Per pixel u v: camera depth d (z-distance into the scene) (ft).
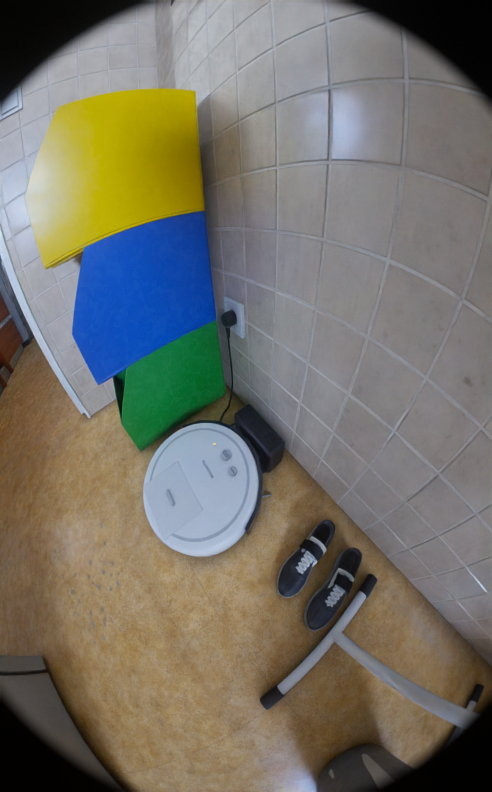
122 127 0.508
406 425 0.778
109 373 1.354
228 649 0.907
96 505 1.566
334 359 1.029
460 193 0.220
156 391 1.769
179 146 0.789
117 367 1.383
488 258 0.241
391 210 0.451
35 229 0.520
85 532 1.373
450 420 0.563
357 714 0.438
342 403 1.107
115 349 1.305
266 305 1.306
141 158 0.710
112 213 0.813
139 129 0.576
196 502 1.391
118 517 1.517
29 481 1.609
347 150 0.430
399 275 0.554
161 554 1.349
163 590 1.164
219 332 2.109
